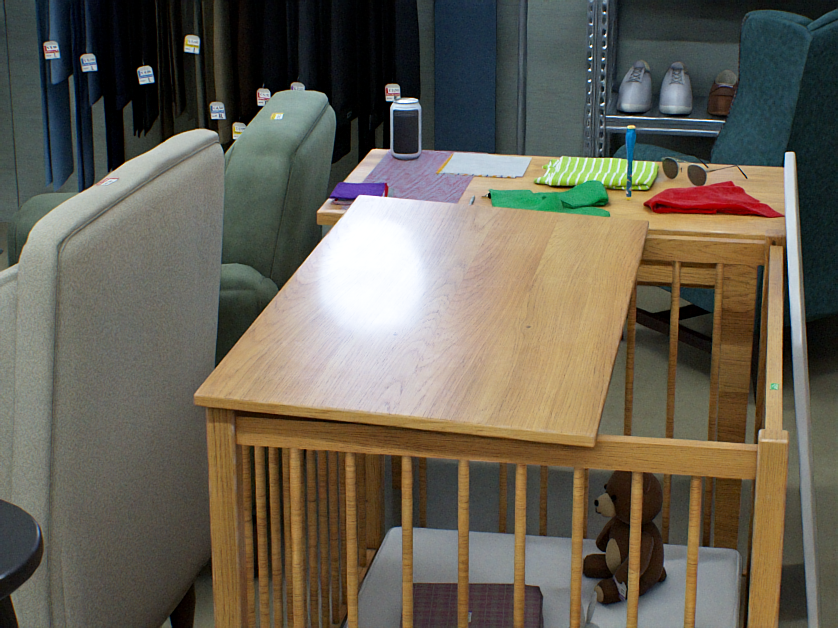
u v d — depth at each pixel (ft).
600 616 10.651
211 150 10.590
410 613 8.553
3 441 9.171
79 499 9.422
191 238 10.269
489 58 18.762
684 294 16.062
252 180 11.847
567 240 10.746
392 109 13.115
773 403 8.568
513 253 10.456
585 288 9.929
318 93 13.150
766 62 14.705
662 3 18.861
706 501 11.568
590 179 12.501
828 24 14.432
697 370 16.432
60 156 19.049
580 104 19.304
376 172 12.876
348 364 8.686
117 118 18.884
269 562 12.799
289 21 17.936
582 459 8.173
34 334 8.919
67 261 8.882
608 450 8.142
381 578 11.109
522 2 17.867
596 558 11.072
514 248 10.546
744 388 12.066
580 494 8.243
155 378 10.075
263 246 11.936
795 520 13.517
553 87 19.292
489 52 18.744
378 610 10.730
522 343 9.074
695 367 16.503
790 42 14.452
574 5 18.999
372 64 17.787
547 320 9.412
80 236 8.978
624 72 19.134
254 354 8.748
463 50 18.777
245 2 17.922
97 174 20.335
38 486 9.185
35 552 7.377
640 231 10.993
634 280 10.136
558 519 13.496
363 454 11.469
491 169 12.951
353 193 12.133
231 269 11.864
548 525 13.399
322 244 10.435
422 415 8.144
